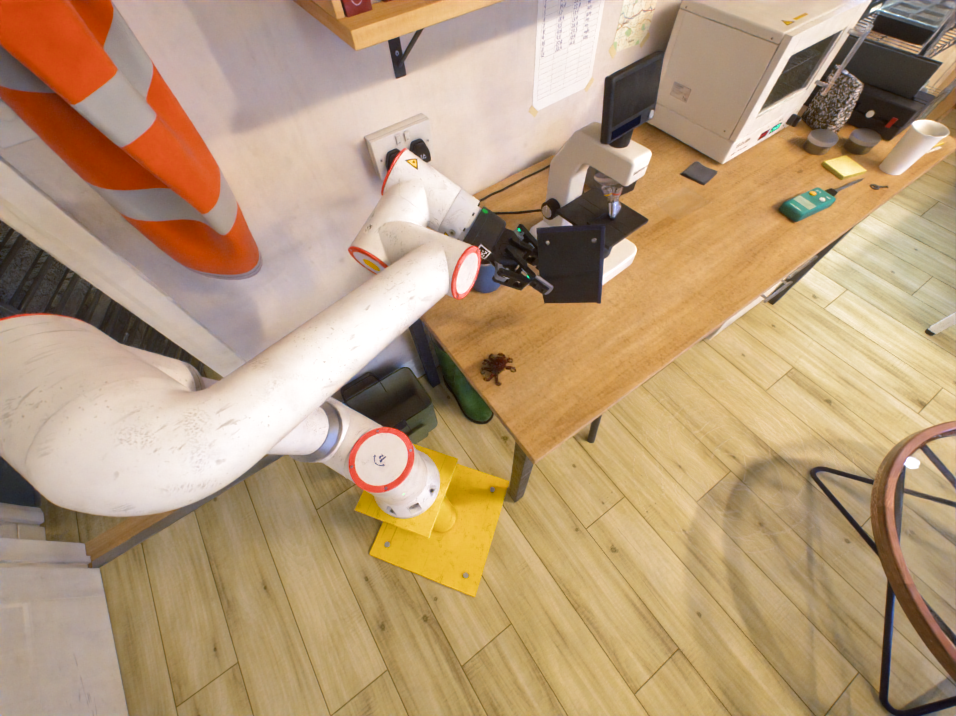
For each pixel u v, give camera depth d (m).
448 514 1.149
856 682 1.076
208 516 1.382
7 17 0.359
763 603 1.177
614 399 0.733
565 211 0.806
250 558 1.306
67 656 1.059
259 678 1.142
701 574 1.223
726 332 1.671
